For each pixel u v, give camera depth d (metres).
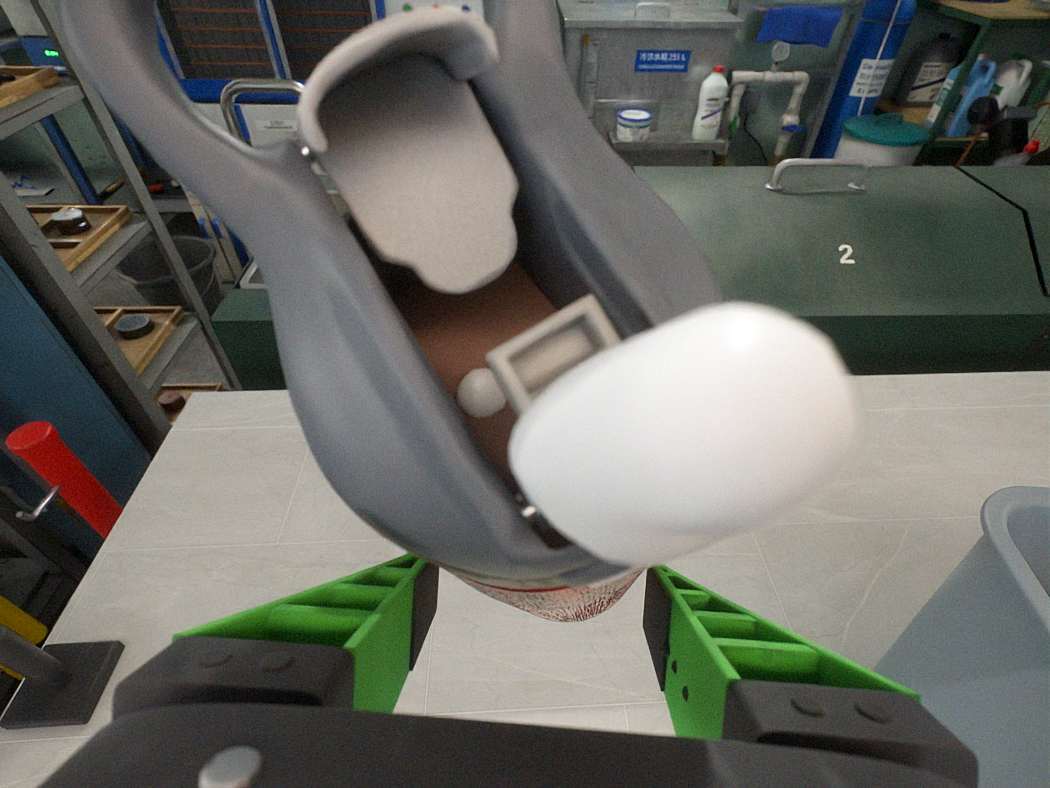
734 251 0.807
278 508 0.566
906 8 2.185
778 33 2.117
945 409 0.692
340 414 0.073
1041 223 0.836
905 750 0.075
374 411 0.071
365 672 0.095
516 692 0.443
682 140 2.079
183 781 0.056
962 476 0.614
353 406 0.072
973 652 0.278
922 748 0.075
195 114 0.065
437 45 0.068
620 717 0.431
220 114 1.940
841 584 0.516
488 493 0.064
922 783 0.064
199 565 0.519
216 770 0.056
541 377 0.066
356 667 0.090
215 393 0.689
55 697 0.424
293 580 0.509
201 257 2.265
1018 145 1.994
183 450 0.620
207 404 0.674
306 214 0.069
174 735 0.063
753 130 2.835
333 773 0.058
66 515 1.159
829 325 0.777
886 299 0.793
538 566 0.065
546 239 0.085
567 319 0.061
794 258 0.808
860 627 0.487
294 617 0.104
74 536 1.215
